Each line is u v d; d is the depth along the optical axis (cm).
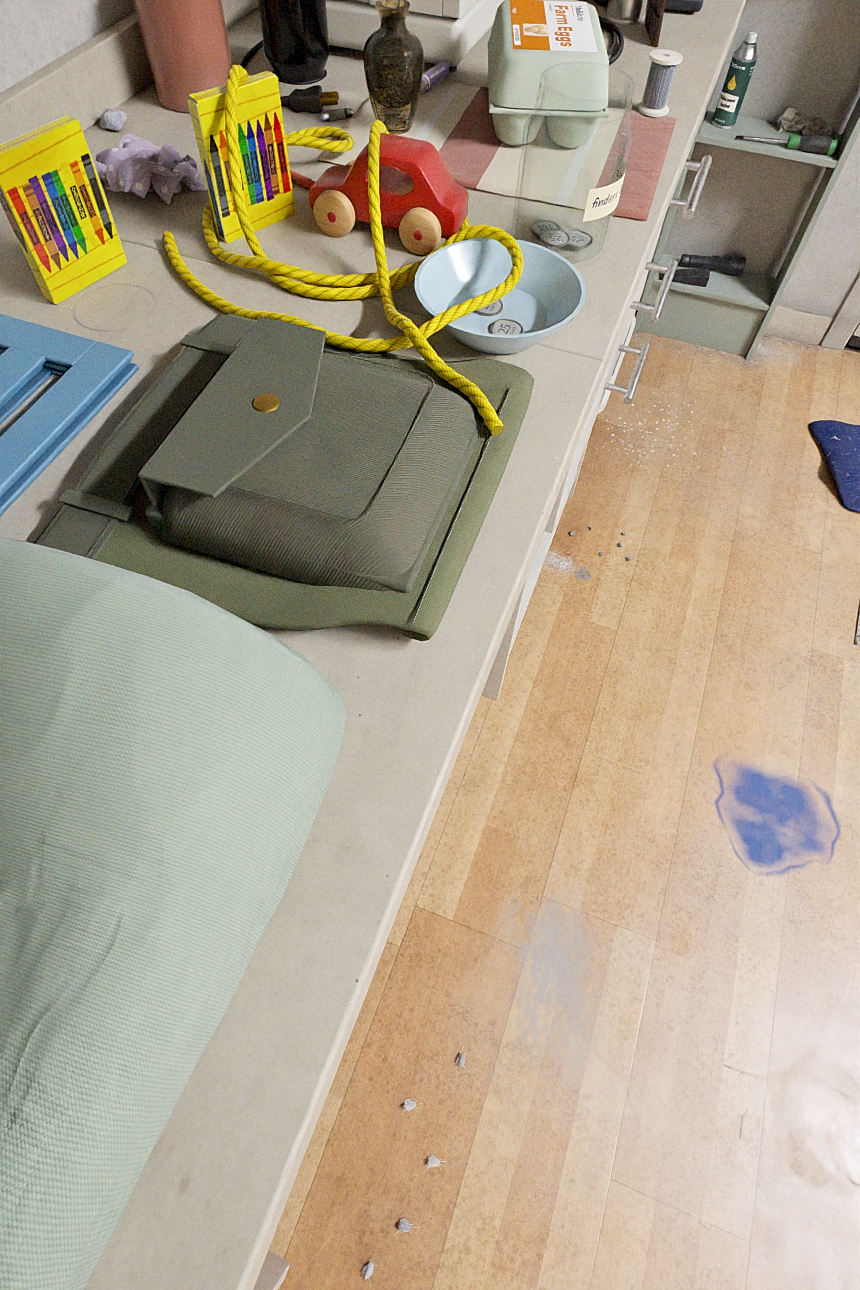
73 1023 21.2
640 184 62.2
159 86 67.1
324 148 60.8
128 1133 21.4
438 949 114.3
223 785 24.9
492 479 40.2
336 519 35.4
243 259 52.8
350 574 35.9
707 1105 103.8
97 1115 20.7
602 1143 101.1
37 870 23.4
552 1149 100.6
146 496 40.0
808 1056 107.4
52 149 45.9
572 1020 109.3
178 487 35.3
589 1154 100.4
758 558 158.9
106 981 21.7
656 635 147.4
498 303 51.6
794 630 148.8
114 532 39.0
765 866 122.5
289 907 29.8
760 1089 105.0
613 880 120.7
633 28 81.9
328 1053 27.0
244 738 25.8
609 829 125.4
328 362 41.1
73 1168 20.1
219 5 63.7
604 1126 102.2
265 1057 26.9
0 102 57.6
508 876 120.7
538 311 51.3
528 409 46.7
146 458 40.7
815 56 153.2
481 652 36.6
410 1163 99.4
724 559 158.5
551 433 45.5
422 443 38.3
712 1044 108.0
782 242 183.9
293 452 37.1
